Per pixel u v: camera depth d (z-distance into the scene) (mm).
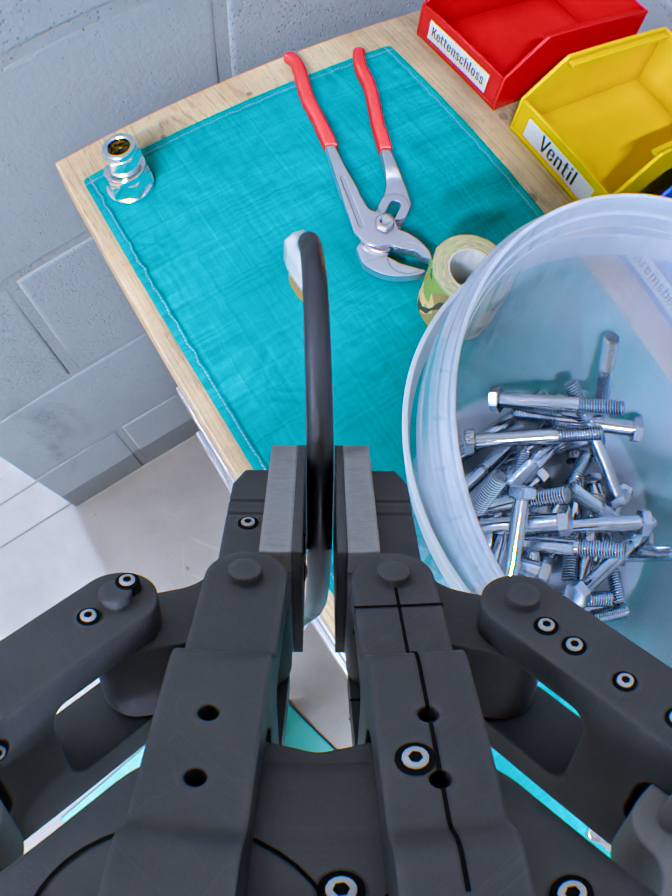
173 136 489
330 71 512
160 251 462
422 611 95
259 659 81
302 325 452
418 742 70
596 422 403
